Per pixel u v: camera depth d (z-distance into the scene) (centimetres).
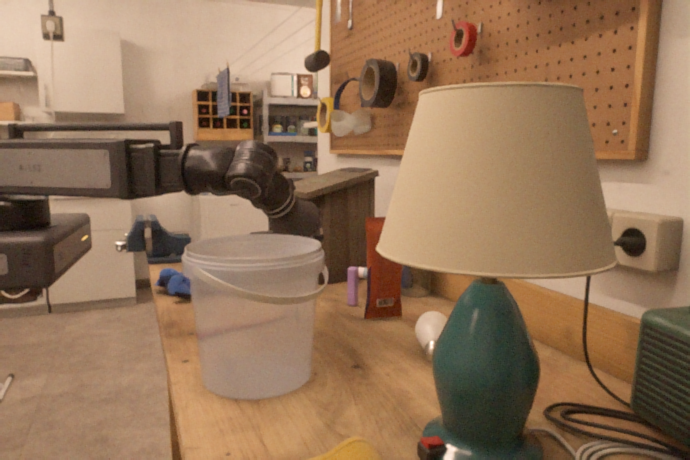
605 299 78.1
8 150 85.3
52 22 234.3
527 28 86.9
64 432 224.1
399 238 47.6
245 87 469.0
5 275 83.2
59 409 243.9
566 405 64.5
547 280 88.8
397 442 56.9
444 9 108.8
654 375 56.9
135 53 430.7
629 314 74.4
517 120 42.7
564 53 79.9
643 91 68.3
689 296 66.2
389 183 140.8
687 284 66.4
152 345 324.1
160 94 442.5
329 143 173.5
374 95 122.5
